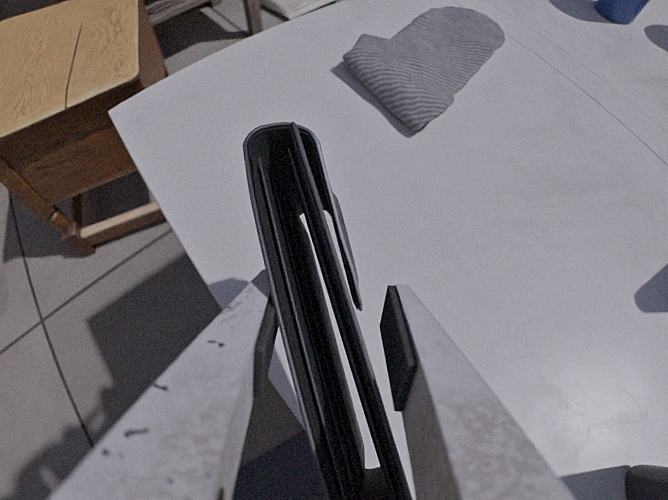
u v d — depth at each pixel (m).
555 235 0.249
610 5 0.376
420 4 0.378
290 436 0.838
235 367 0.062
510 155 0.280
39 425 0.829
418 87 0.285
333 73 0.321
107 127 0.724
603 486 0.176
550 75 0.327
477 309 0.228
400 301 0.092
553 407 0.199
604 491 0.175
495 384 0.208
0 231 1.097
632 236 0.248
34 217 1.116
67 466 0.788
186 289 0.998
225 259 0.245
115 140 0.762
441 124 0.293
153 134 0.295
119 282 1.009
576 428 0.193
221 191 0.268
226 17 1.566
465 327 0.223
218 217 0.259
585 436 0.190
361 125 0.293
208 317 0.965
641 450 0.183
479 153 0.280
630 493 0.169
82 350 0.924
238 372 0.061
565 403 0.200
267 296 0.086
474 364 0.213
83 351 0.922
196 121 0.300
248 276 0.240
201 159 0.281
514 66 0.330
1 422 0.827
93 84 0.627
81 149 0.739
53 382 0.882
